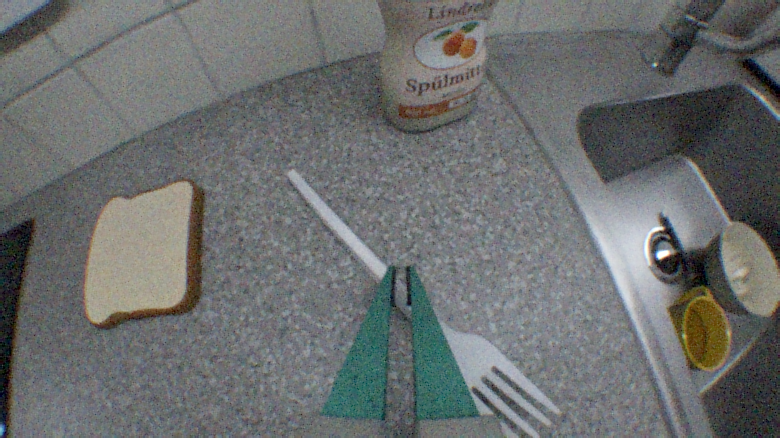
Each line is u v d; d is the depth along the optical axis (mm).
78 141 209
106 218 191
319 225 196
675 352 144
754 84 273
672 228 352
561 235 187
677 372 138
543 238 187
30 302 172
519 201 199
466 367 152
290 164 218
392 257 186
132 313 158
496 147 218
